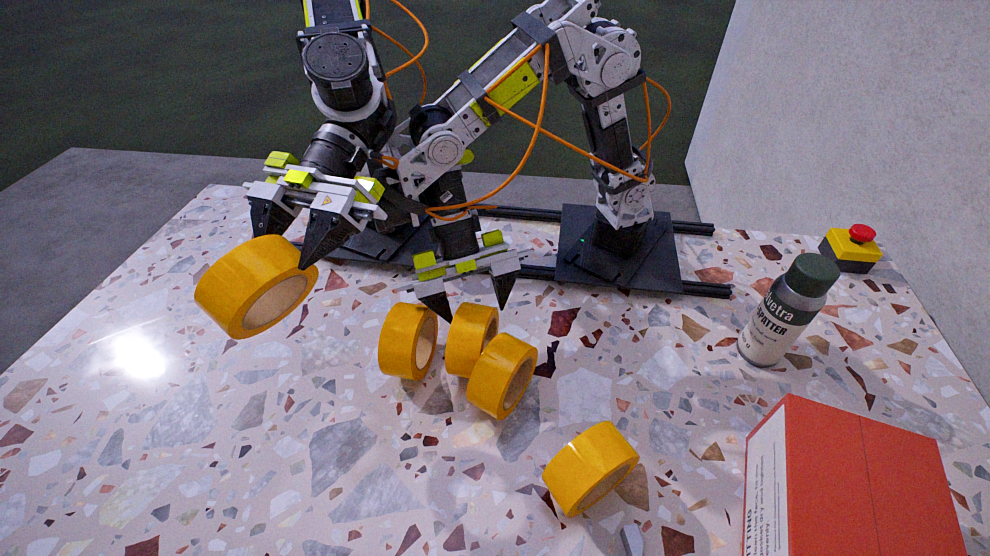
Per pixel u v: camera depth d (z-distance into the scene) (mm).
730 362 689
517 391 636
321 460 586
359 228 467
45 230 2187
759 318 637
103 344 720
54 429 619
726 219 1872
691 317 751
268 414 633
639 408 636
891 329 731
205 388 662
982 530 524
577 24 490
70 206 2323
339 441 604
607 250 814
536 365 687
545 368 683
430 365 688
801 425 483
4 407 643
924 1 910
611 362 690
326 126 490
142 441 606
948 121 830
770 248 871
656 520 534
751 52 1754
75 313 766
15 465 584
